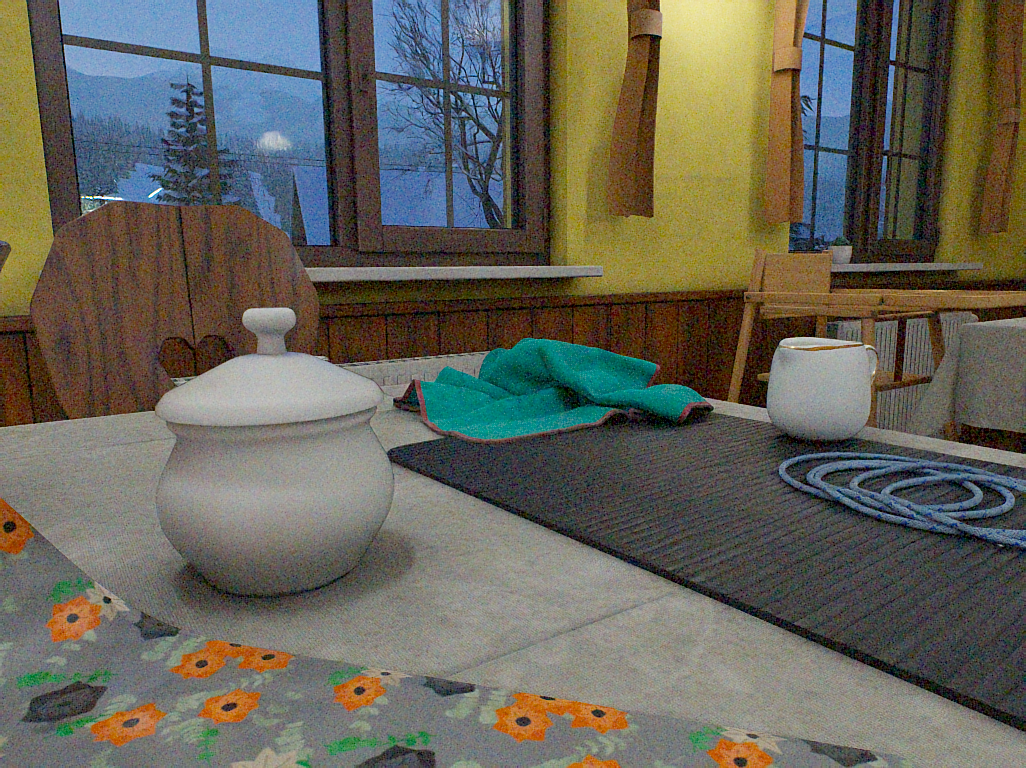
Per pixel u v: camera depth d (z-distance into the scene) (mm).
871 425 1770
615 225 2045
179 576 271
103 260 826
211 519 232
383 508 264
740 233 2354
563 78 1898
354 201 1680
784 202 2279
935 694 190
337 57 1615
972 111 3111
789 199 2335
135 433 520
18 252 1269
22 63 1239
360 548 262
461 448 450
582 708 183
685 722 177
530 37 1868
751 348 2435
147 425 548
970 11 3014
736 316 2374
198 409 232
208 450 238
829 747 167
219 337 907
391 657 212
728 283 2352
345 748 170
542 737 173
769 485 365
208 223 892
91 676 201
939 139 3087
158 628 222
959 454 433
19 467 431
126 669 205
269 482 234
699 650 214
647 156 1939
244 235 917
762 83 2321
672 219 2170
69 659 206
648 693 193
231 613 241
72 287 809
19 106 1244
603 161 1991
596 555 286
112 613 222
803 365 440
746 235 2372
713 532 301
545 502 343
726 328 2348
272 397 235
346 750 169
